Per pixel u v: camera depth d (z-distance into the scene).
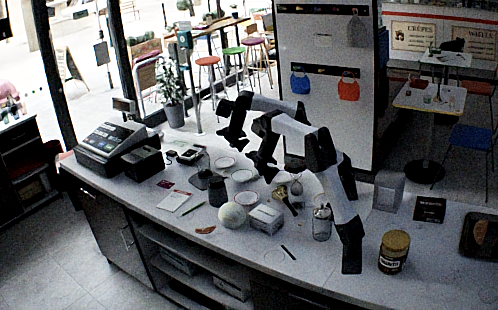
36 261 2.461
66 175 2.962
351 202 1.494
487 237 1.099
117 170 1.901
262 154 1.403
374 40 2.666
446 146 3.442
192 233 1.430
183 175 1.860
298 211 1.492
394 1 5.483
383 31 4.346
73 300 2.101
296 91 3.174
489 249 1.040
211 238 1.393
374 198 1.408
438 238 1.180
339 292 1.055
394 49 5.555
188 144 2.178
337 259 1.200
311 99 3.188
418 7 5.083
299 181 1.698
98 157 1.895
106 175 1.857
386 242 1.065
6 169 2.815
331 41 2.884
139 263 2.025
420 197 1.344
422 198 1.335
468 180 2.841
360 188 1.575
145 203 1.652
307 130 1.216
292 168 1.541
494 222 1.159
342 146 3.159
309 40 3.001
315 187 1.636
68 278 2.308
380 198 1.390
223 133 1.573
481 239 1.070
